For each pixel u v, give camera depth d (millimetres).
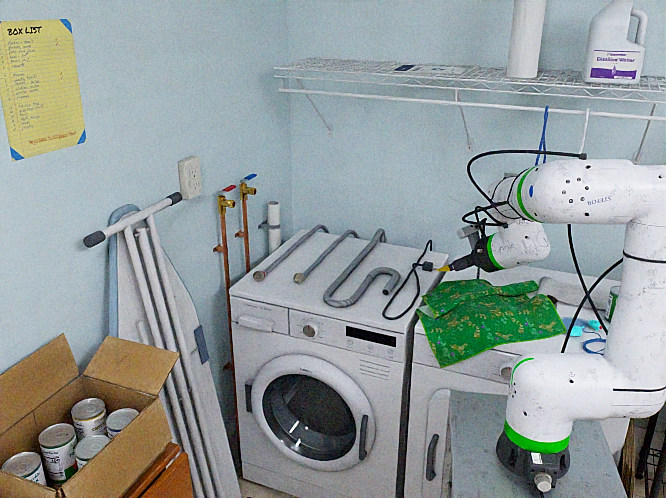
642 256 1182
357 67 2129
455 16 2091
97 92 1505
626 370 1232
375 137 2365
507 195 1430
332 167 2484
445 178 2316
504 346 1714
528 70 1858
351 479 2132
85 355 1611
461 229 1726
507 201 1352
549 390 1229
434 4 2103
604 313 1872
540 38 1838
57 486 1381
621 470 1728
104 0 1480
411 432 1956
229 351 2319
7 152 1299
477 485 1289
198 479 1866
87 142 1501
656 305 1194
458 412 1503
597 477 1310
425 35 2153
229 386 2363
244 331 2065
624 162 1155
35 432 1397
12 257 1352
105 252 1619
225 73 2003
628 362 1226
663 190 1135
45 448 1343
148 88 1673
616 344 1243
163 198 1808
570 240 1358
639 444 2382
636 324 1210
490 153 1283
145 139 1694
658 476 2008
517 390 1270
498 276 2101
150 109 1694
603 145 2059
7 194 1315
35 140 1359
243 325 2016
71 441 1366
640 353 1212
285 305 1951
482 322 1773
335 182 2504
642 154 2022
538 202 1167
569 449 1387
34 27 1311
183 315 1847
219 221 2111
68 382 1469
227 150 2087
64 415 1474
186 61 1806
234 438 2421
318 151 2482
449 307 1845
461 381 1813
